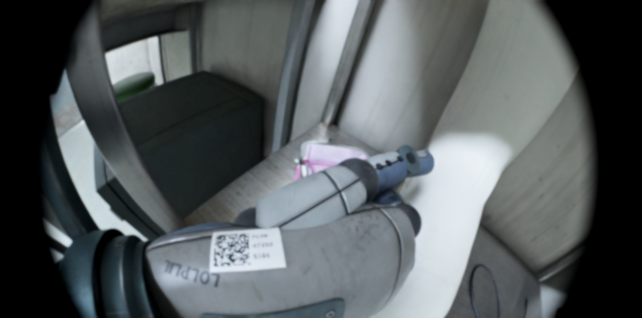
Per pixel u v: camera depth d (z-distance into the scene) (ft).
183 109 0.968
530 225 0.571
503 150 0.279
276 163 0.757
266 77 1.247
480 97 0.303
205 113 0.990
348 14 0.706
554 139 0.335
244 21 1.036
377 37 0.711
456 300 0.448
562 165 0.322
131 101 0.896
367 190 0.216
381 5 0.596
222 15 1.094
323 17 0.778
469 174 0.352
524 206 0.583
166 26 1.019
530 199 0.541
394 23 0.623
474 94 0.324
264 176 0.691
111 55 1.895
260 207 0.165
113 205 0.510
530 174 0.508
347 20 0.730
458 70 0.577
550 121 0.328
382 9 0.607
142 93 1.002
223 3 1.008
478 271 0.557
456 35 0.490
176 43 1.784
